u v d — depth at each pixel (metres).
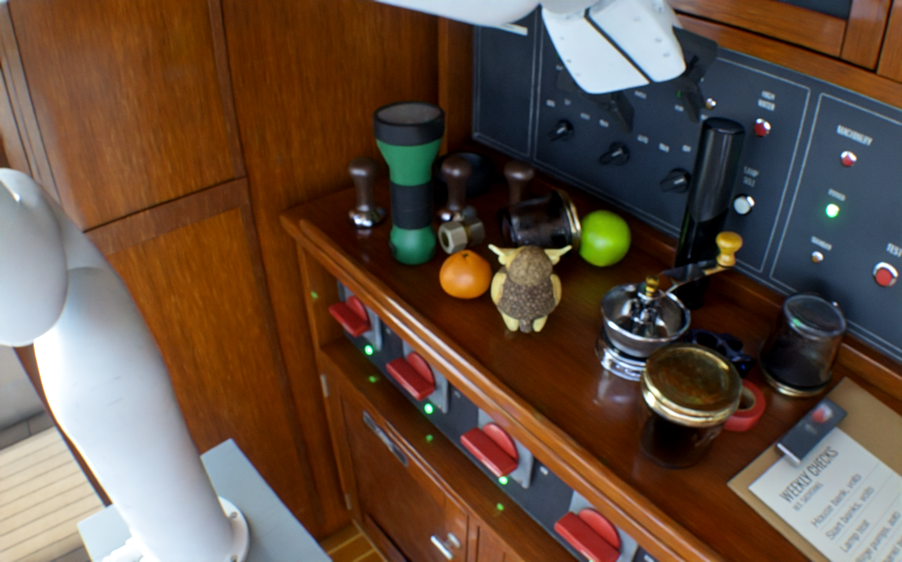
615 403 0.569
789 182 0.599
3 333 0.329
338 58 0.865
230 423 1.035
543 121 0.876
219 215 0.854
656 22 0.436
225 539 0.549
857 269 0.562
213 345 0.943
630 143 0.763
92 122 0.676
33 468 1.480
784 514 0.441
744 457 0.504
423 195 0.722
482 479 0.796
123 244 0.767
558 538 0.702
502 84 0.917
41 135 0.636
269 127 0.845
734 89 0.615
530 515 0.738
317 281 0.960
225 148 0.815
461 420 0.797
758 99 0.595
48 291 0.344
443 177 0.910
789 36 0.499
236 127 0.807
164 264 0.828
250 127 0.825
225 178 0.835
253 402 1.050
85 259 0.460
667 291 0.576
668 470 0.499
